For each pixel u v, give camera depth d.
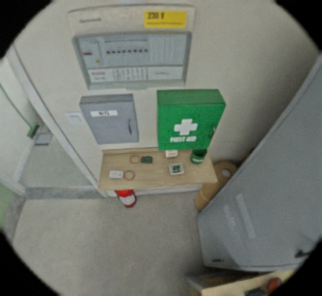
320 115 0.339
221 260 0.975
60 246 1.419
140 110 0.823
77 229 1.533
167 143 0.867
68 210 1.644
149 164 1.049
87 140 0.974
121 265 1.362
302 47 0.588
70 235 1.492
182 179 0.990
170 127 0.766
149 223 1.606
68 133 0.908
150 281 1.291
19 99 1.879
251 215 0.658
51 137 2.238
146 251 1.446
